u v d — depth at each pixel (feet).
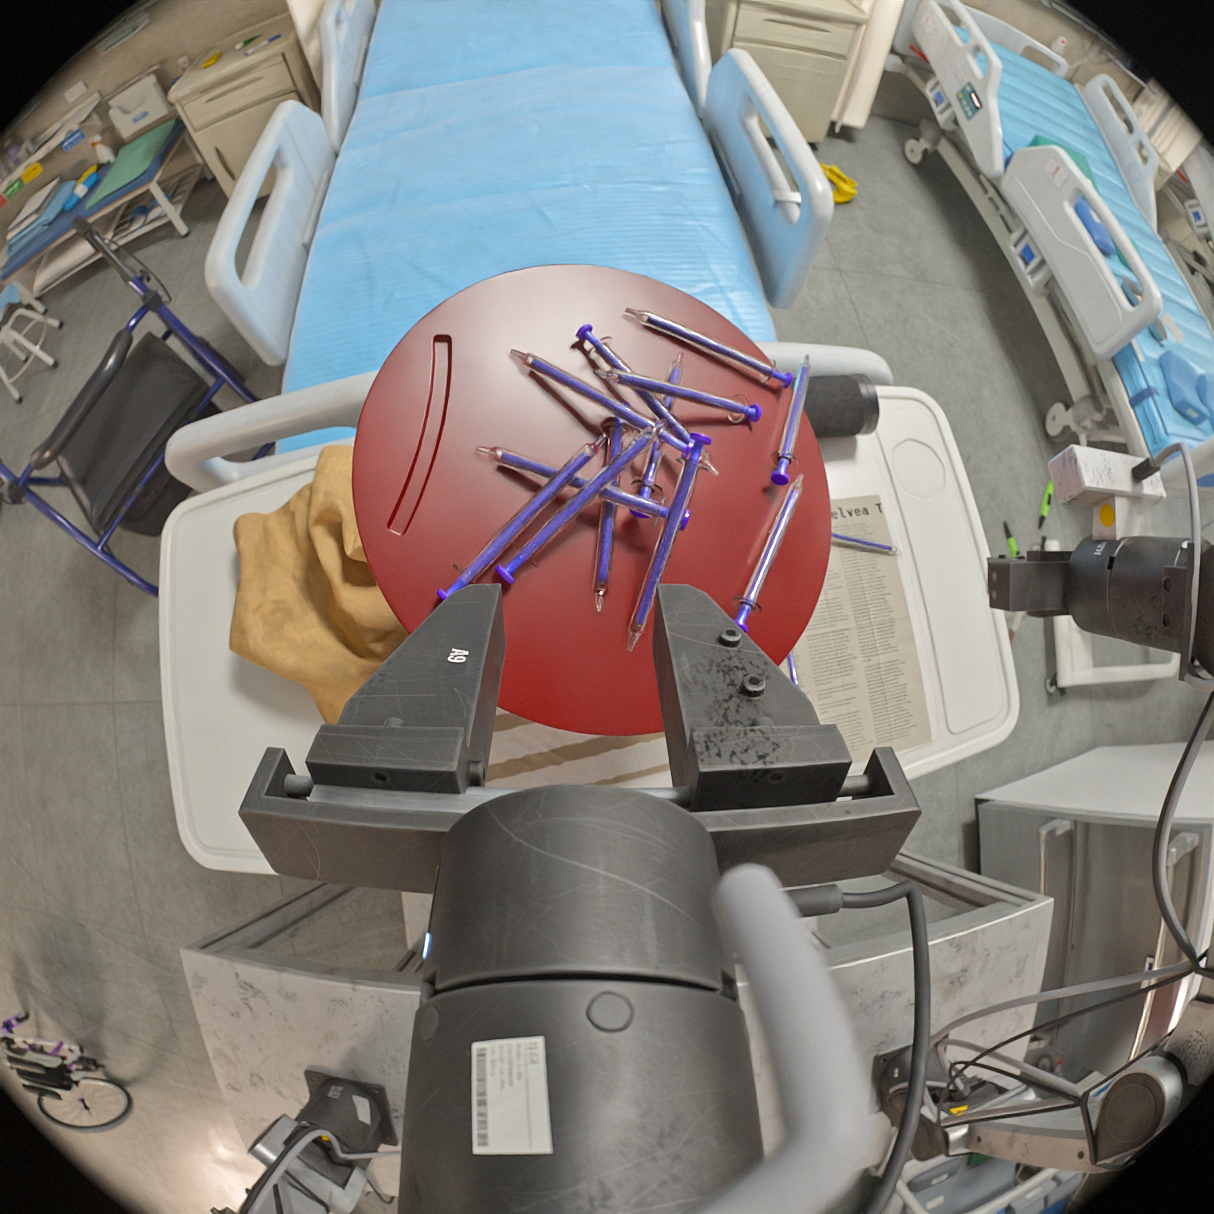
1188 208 4.085
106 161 4.321
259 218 5.708
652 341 1.075
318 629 1.719
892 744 1.720
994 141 3.677
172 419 3.311
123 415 3.223
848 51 4.109
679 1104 0.192
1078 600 0.844
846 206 5.761
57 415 5.209
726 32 4.088
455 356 0.954
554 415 0.992
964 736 1.731
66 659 4.641
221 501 1.852
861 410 1.723
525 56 3.546
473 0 3.436
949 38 3.283
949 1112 0.997
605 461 1.007
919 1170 3.237
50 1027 3.654
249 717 1.711
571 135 3.342
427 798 0.395
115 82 3.155
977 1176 3.033
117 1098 3.546
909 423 1.927
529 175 3.240
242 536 1.663
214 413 3.731
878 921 4.340
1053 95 3.586
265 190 5.371
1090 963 2.498
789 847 0.390
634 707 0.960
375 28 3.448
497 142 3.325
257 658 1.551
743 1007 1.472
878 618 1.793
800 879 0.417
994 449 5.165
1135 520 0.768
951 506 1.871
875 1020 1.452
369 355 2.960
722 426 1.091
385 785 0.396
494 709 0.576
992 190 4.351
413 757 0.395
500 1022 0.223
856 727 1.730
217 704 1.715
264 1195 0.552
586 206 3.180
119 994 3.947
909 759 1.718
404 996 1.465
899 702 1.744
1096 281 3.199
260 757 1.688
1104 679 4.392
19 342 4.749
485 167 3.265
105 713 4.555
